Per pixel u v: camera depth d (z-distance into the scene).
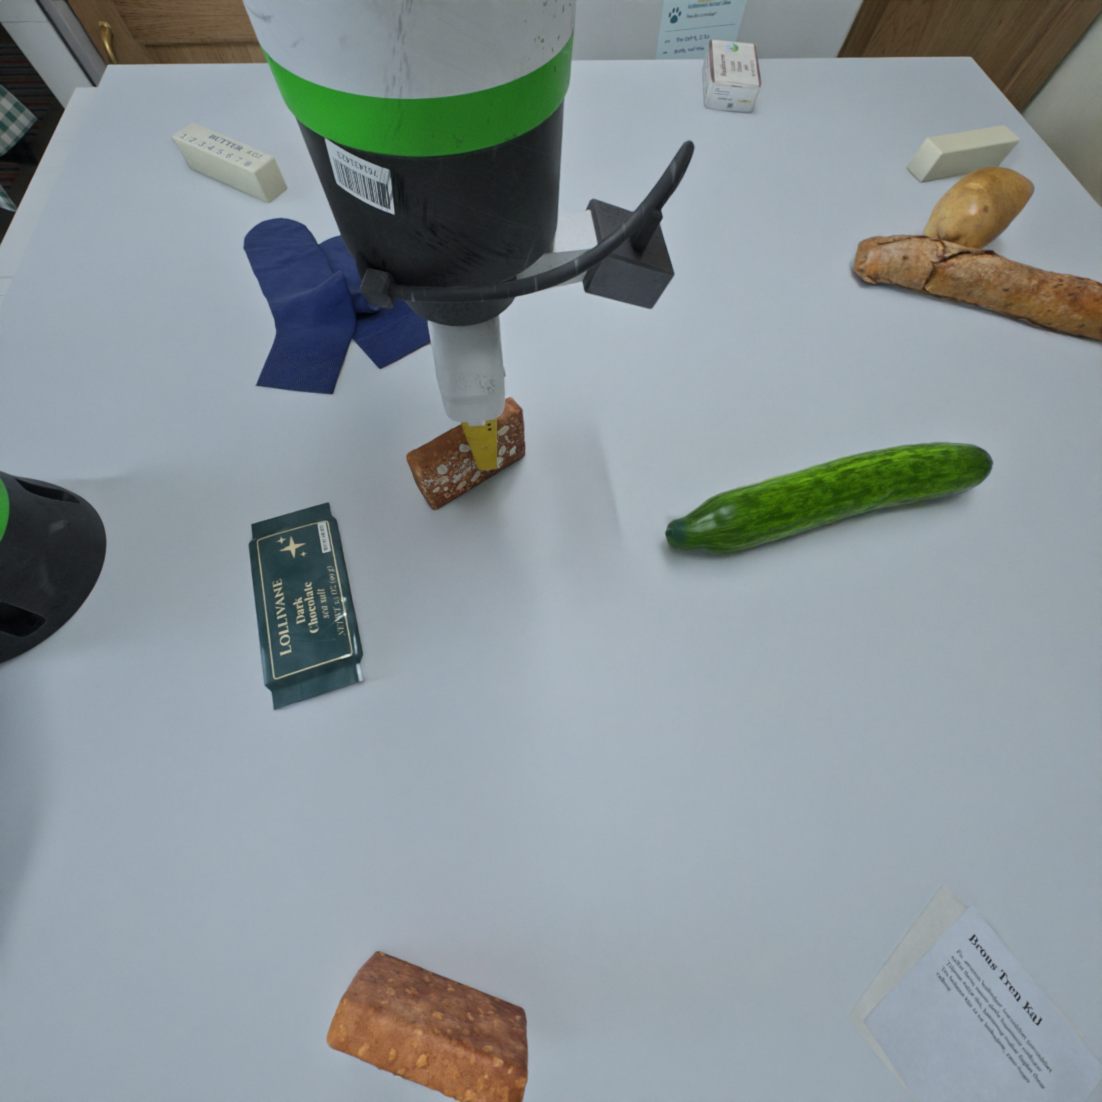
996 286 0.483
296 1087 0.258
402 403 0.436
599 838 0.308
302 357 0.449
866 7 0.885
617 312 0.490
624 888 0.298
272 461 0.407
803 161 0.605
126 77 0.621
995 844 0.315
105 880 0.290
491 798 0.315
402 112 0.134
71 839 0.297
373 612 0.360
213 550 0.374
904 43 0.940
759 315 0.496
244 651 0.345
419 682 0.341
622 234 0.176
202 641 0.347
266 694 0.334
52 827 0.299
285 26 0.124
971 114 0.663
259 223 0.519
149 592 0.359
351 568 0.373
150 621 0.351
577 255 0.221
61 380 0.431
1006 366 0.481
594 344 0.472
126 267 0.489
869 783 0.327
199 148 0.516
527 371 0.456
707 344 0.478
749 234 0.546
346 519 0.389
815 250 0.539
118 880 0.290
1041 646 0.369
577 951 0.285
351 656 0.336
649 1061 0.267
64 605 0.342
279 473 0.403
